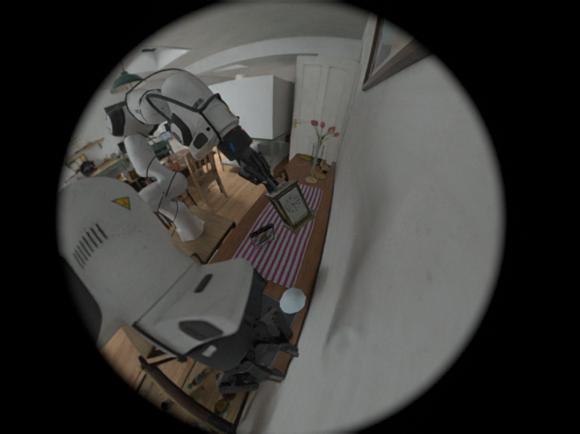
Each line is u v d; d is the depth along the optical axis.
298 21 0.619
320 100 1.435
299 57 1.054
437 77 0.053
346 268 0.243
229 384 0.086
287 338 0.146
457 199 0.053
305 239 0.586
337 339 0.150
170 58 1.026
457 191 0.053
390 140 0.178
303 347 0.261
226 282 0.079
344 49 0.909
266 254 0.529
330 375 0.110
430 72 0.060
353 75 1.042
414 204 0.104
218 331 0.057
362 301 0.142
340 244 0.344
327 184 0.905
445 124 0.060
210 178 1.541
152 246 0.075
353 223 0.293
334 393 0.081
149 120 0.239
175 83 0.131
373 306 0.116
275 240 0.577
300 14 0.506
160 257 0.078
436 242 0.067
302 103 1.551
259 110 1.396
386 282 0.113
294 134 1.957
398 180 0.143
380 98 0.237
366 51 0.451
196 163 1.319
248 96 1.284
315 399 0.097
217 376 0.093
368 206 0.231
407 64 0.093
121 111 0.197
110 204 0.054
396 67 0.119
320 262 0.531
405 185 0.125
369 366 0.071
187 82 0.139
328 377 0.110
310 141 1.971
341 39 0.817
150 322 0.053
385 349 0.069
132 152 0.310
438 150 0.073
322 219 0.673
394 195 0.147
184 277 0.084
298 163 1.118
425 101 0.082
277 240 0.577
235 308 0.066
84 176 1.010
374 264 0.151
